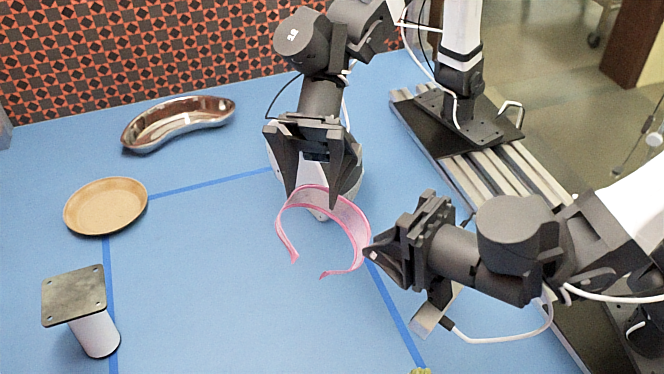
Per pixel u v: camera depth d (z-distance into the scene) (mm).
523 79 2612
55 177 1084
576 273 527
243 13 1209
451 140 1065
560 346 793
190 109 1218
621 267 535
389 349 796
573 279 525
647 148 2227
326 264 911
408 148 1123
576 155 2206
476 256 559
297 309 849
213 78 1289
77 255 938
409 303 852
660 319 636
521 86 2570
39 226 989
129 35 1158
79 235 971
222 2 1177
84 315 697
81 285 729
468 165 1021
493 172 1005
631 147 2234
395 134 1157
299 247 939
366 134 1160
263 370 777
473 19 920
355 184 938
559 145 2253
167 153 1130
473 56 963
